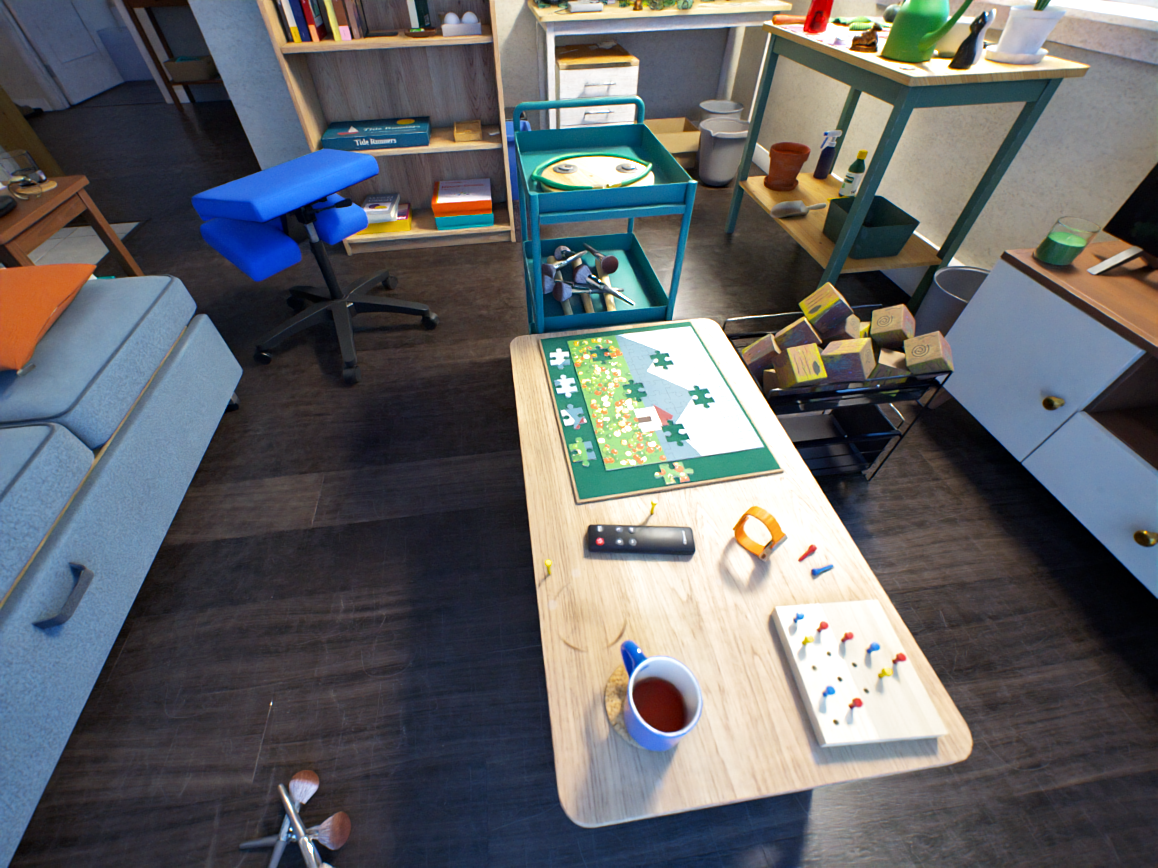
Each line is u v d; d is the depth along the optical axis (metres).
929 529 1.231
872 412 1.293
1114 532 1.036
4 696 0.801
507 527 1.261
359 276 2.157
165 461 1.223
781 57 2.635
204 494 1.354
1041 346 1.139
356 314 1.797
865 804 0.858
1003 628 1.061
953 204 1.739
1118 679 0.986
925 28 1.255
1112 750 0.904
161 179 3.027
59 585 0.914
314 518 1.293
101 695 1.006
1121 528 1.022
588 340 1.098
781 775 0.550
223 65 1.966
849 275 2.076
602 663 0.636
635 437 0.894
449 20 1.789
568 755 0.568
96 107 4.266
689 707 0.552
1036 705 0.958
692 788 0.544
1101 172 1.304
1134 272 1.117
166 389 1.254
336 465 1.416
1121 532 1.023
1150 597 1.100
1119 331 0.989
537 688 0.998
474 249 2.306
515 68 2.957
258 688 1.009
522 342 1.114
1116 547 1.035
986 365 1.277
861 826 0.838
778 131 2.738
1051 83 1.286
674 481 0.824
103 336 1.139
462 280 2.114
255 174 1.464
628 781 0.550
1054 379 1.119
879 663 0.609
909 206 1.926
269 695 1.000
